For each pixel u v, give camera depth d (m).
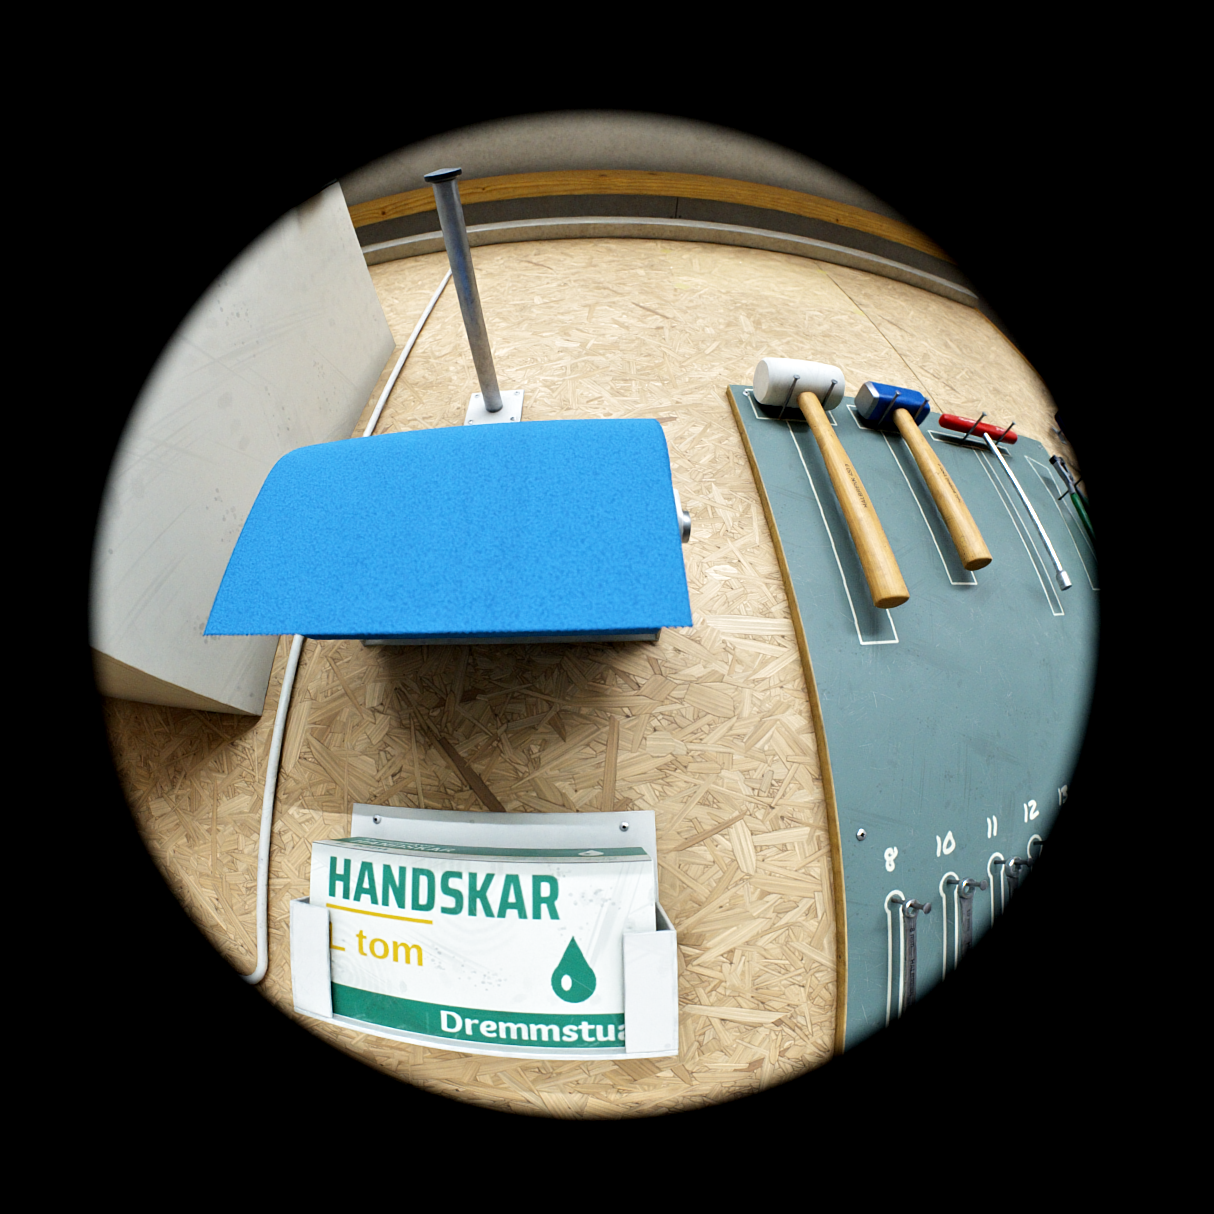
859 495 0.336
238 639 0.287
